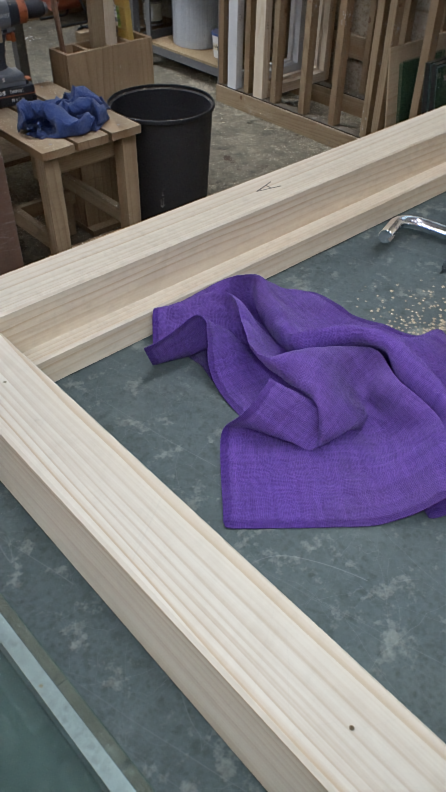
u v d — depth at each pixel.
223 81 3.290
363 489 0.401
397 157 0.634
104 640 0.332
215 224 0.522
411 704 0.310
